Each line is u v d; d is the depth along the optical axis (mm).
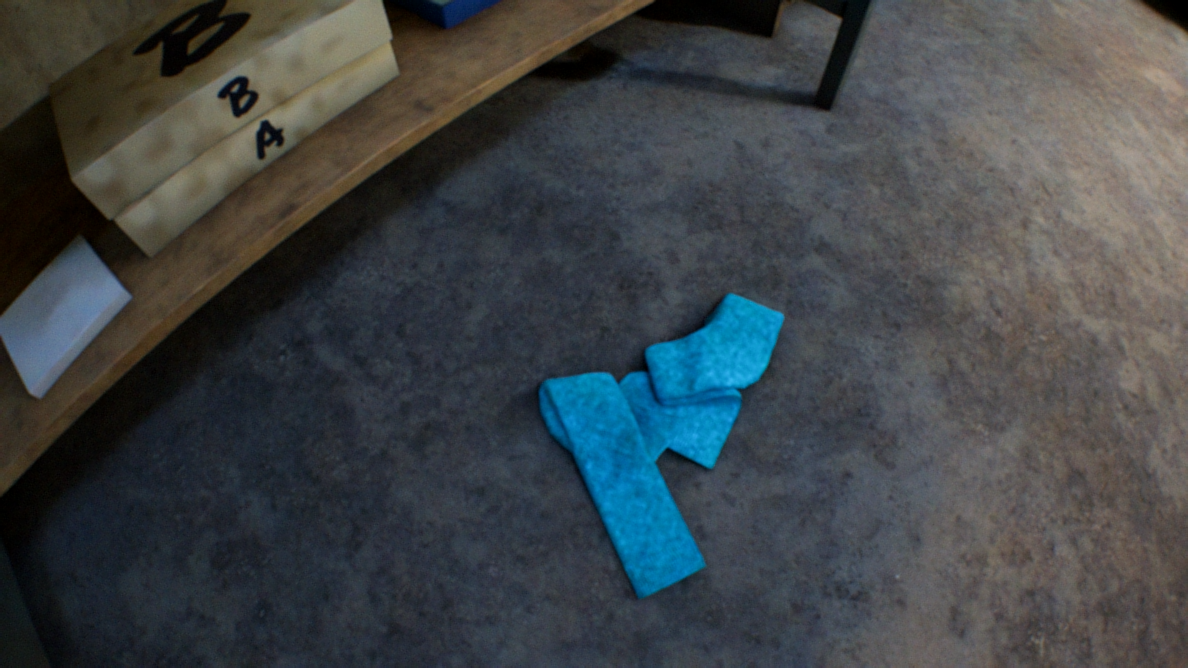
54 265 414
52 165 528
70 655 428
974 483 514
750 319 575
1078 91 838
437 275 634
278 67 414
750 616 465
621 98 775
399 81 524
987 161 730
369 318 609
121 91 386
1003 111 790
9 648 338
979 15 941
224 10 435
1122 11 1042
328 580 480
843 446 536
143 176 384
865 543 491
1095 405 548
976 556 480
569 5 584
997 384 564
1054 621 444
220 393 567
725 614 467
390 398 565
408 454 537
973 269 637
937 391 562
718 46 840
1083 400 552
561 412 541
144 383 573
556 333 598
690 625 463
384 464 532
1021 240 661
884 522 500
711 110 763
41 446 357
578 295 619
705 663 448
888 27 891
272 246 448
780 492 517
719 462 531
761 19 843
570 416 540
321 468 530
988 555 479
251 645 449
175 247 433
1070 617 444
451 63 535
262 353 590
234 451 537
